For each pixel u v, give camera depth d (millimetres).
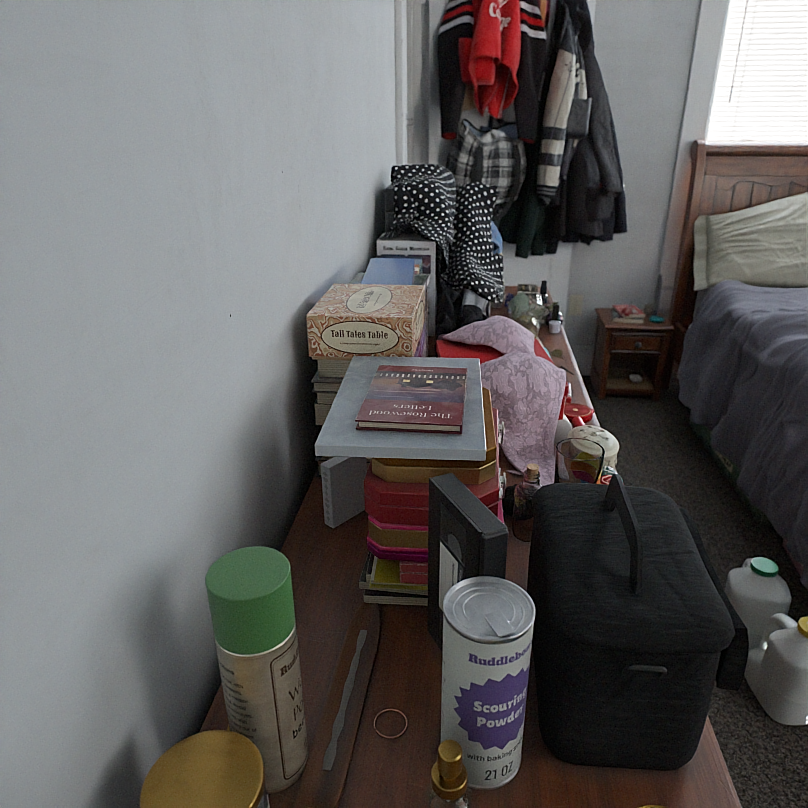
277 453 857
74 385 411
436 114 2749
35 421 376
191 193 570
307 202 962
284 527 903
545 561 565
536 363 1002
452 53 2536
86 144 415
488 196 1726
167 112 521
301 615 713
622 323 3231
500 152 2702
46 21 372
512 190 2779
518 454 1008
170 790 435
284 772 523
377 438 661
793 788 1451
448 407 701
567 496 638
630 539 531
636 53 3025
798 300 2718
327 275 1111
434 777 488
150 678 527
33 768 385
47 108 376
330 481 830
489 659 472
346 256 1269
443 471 667
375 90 1545
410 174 1661
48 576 393
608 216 2933
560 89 2603
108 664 463
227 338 666
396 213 1585
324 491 845
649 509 617
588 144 2890
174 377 550
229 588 456
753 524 2363
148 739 528
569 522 599
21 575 369
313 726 585
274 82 788
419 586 704
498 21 2429
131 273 475
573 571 536
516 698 498
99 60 426
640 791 528
